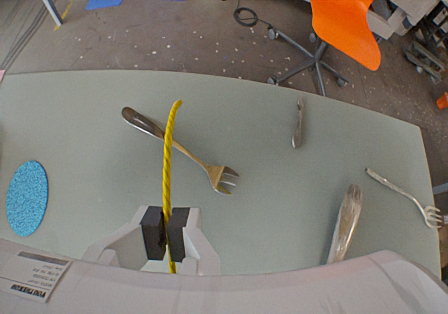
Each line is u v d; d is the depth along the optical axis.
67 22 1.098
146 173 0.172
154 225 0.079
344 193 0.186
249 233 0.175
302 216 0.187
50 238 0.136
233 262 0.165
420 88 1.677
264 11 1.416
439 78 1.810
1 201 0.129
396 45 1.790
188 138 0.188
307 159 0.205
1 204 0.128
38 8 1.093
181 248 0.083
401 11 1.181
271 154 0.199
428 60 1.753
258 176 0.191
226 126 0.199
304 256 0.177
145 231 0.079
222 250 0.166
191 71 1.141
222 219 0.174
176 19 1.243
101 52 1.075
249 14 1.373
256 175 0.190
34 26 1.040
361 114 0.241
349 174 0.211
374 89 1.435
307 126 0.217
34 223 0.133
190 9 1.291
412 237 0.206
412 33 2.068
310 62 1.148
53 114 0.167
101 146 0.170
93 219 0.151
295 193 0.193
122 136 0.177
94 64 1.044
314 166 0.205
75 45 1.057
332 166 0.209
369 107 1.356
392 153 0.236
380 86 1.470
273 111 0.213
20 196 0.134
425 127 1.502
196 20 1.267
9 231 0.124
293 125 0.213
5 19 1.006
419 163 0.246
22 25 1.022
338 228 0.173
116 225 0.154
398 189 0.209
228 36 1.269
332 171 0.207
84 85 0.183
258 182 0.189
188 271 0.058
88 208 0.152
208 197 0.177
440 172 1.391
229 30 1.287
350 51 0.767
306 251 0.178
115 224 0.154
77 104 0.175
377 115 0.249
